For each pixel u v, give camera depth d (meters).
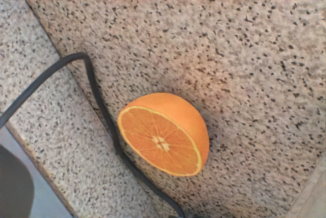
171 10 0.355
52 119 0.471
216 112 0.400
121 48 0.415
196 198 0.503
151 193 0.551
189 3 0.341
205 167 0.459
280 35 0.316
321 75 0.318
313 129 0.352
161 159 0.425
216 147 0.429
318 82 0.323
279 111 0.359
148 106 0.386
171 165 0.422
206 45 0.358
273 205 0.437
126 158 0.516
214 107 0.397
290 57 0.323
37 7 0.445
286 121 0.362
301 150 0.373
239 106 0.380
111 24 0.403
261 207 0.449
